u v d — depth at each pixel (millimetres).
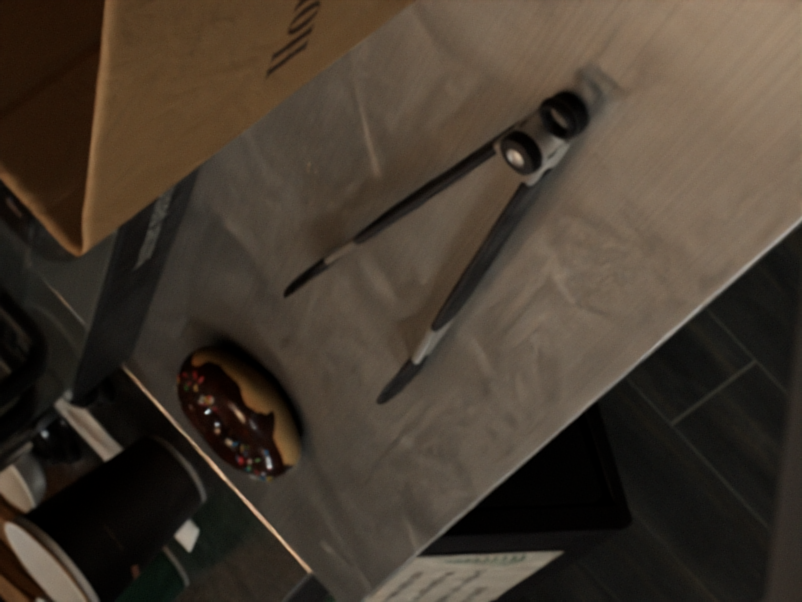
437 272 797
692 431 2732
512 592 1436
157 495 1220
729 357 2534
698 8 563
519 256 737
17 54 524
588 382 761
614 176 653
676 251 654
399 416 925
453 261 780
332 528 1104
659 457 2854
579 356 752
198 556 1358
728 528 2836
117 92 429
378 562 1082
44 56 525
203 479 1230
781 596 99
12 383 808
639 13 585
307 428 1030
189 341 1081
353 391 948
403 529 1019
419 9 677
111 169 466
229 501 1219
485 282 771
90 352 1069
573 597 3428
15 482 1554
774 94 562
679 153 616
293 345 968
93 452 1389
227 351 1025
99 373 1138
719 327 2506
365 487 1021
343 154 792
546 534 1242
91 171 456
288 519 1153
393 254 817
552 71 640
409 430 927
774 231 605
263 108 519
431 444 918
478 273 729
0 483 1557
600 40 609
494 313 783
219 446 1056
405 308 843
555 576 3428
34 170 510
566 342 753
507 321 779
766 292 2375
